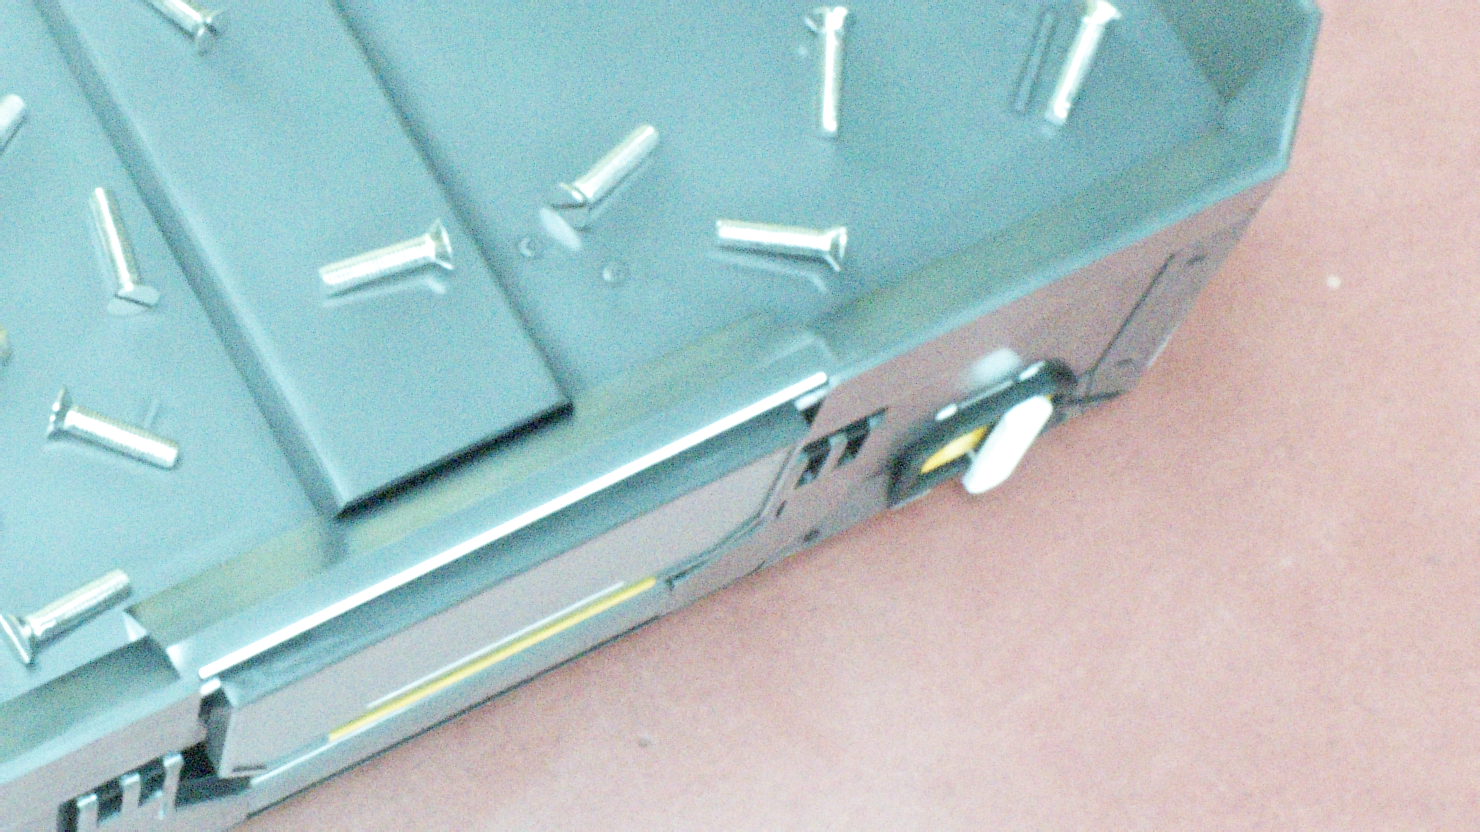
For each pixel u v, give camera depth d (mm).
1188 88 1097
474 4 1097
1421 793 1185
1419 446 1230
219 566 1027
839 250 1059
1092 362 1169
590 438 1022
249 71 1075
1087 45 1090
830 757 1181
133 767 1023
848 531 1210
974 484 1189
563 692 1186
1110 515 1216
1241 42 1091
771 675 1191
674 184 1078
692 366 1043
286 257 1054
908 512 1214
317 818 1167
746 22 1099
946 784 1180
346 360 1043
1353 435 1230
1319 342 1242
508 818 1170
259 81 1074
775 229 1064
